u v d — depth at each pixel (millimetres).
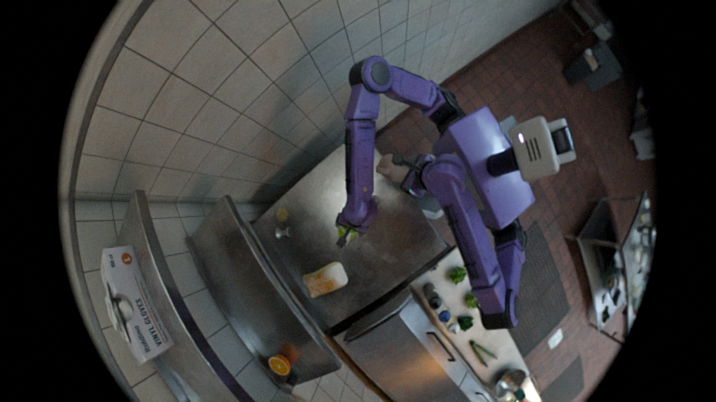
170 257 515
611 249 1127
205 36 312
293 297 945
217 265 620
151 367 232
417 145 1869
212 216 630
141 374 192
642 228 596
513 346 817
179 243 586
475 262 349
